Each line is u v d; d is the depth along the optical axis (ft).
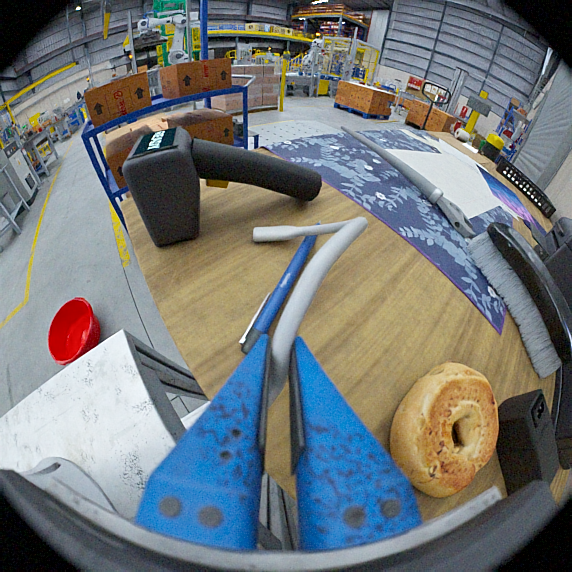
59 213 4.804
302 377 0.214
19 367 2.094
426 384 0.327
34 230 4.315
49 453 0.299
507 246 0.498
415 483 0.245
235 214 0.676
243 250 0.593
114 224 4.511
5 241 3.936
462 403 0.299
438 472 0.235
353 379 0.423
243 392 0.183
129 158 0.341
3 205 3.338
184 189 0.452
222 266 0.557
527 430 0.218
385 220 0.728
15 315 2.659
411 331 0.494
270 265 0.571
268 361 0.239
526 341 0.465
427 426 0.284
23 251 3.763
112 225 4.493
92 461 0.353
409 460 0.261
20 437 0.267
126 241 4.207
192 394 1.274
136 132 2.799
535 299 0.425
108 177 3.013
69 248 3.974
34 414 0.354
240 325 0.473
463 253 0.688
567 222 0.524
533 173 2.798
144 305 3.406
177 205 0.479
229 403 0.167
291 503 1.961
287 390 0.403
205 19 2.601
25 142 4.276
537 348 0.410
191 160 0.421
